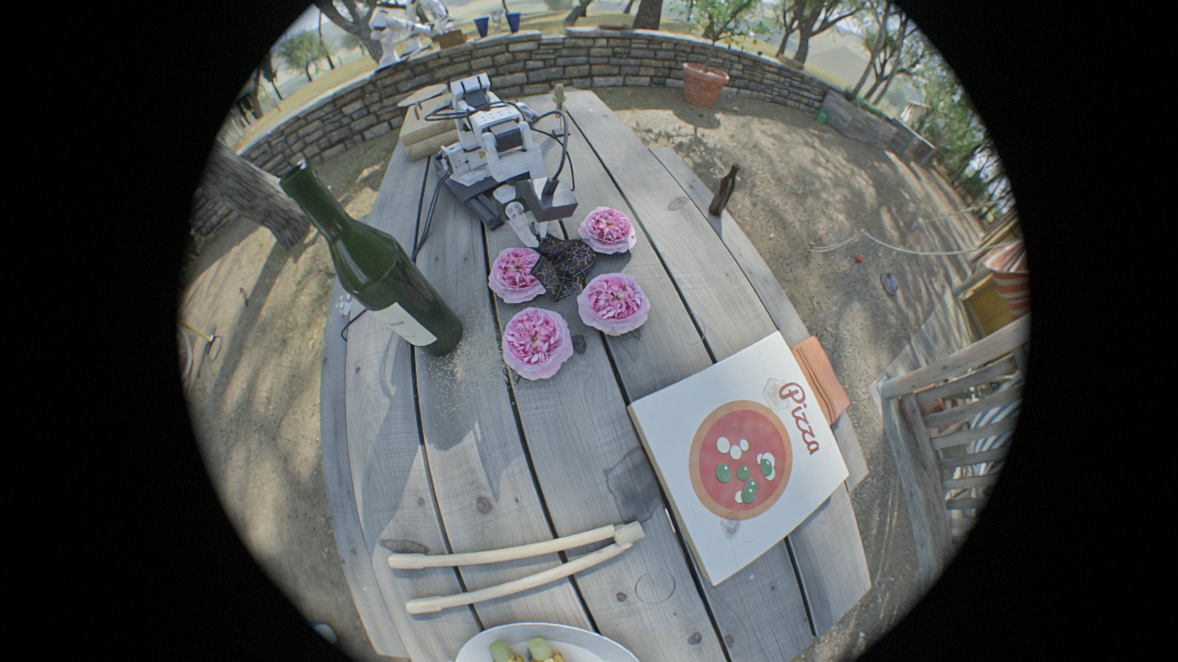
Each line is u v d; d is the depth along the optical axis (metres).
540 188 0.248
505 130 0.240
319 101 1.369
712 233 0.501
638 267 0.448
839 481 0.265
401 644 0.269
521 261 0.391
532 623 0.189
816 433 0.299
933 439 0.779
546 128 0.664
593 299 0.365
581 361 0.369
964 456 0.564
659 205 0.526
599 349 0.379
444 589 0.209
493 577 0.228
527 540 0.258
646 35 2.123
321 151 1.827
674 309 0.416
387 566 0.207
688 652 0.183
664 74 2.656
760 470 0.278
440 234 0.461
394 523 0.240
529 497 0.283
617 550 0.246
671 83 2.785
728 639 0.189
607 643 0.183
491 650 0.154
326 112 1.518
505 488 0.286
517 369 0.341
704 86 2.293
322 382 0.571
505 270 0.386
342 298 0.705
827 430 0.301
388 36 1.237
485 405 0.331
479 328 0.379
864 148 3.242
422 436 0.311
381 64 1.426
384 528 0.233
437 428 0.310
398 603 0.182
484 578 0.226
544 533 0.264
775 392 0.326
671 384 0.362
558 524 0.271
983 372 0.516
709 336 0.398
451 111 0.561
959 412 0.636
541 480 0.295
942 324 1.426
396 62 1.442
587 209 0.505
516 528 0.263
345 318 0.674
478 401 0.333
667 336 0.394
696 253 0.472
